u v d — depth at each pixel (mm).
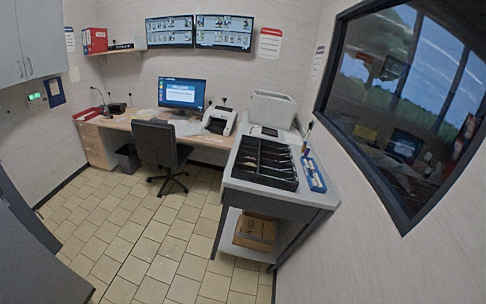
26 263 474
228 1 1173
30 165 1316
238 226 1195
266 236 1125
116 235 1393
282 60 1351
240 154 926
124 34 1592
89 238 1319
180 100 1701
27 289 456
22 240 466
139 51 1642
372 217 413
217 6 1225
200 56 1559
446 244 138
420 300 145
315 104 1146
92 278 1034
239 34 1263
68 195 1706
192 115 1907
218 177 2190
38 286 518
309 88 1285
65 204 1591
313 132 1110
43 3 719
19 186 1211
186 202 1807
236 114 1520
